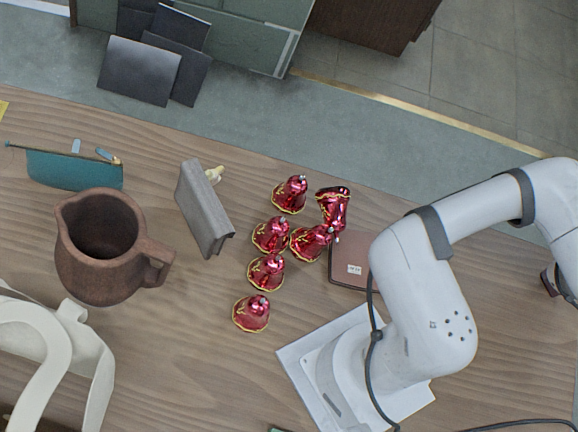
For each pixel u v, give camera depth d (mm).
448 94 1922
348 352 791
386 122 1884
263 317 842
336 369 786
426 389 775
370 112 1896
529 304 895
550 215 593
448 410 846
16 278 923
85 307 907
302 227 943
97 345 685
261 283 886
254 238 919
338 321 885
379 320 884
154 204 959
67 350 676
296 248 899
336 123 1883
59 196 966
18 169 983
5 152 994
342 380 782
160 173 977
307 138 1865
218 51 1918
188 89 1876
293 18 1682
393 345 665
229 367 874
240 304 873
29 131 1006
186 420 851
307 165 1834
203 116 1894
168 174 976
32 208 960
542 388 851
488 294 902
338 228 893
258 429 845
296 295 907
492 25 2028
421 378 650
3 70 1963
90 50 1984
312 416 841
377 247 649
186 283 916
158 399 861
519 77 1950
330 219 895
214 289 913
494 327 885
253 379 868
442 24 2024
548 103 1915
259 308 830
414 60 1967
